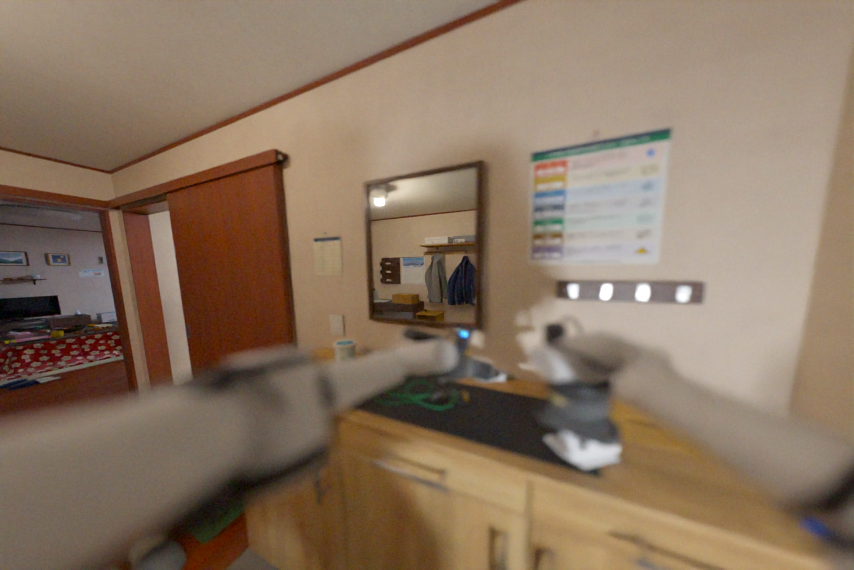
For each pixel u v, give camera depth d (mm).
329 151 949
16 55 807
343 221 961
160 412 136
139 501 108
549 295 696
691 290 533
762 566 304
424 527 512
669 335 599
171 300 2078
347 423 568
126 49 789
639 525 352
